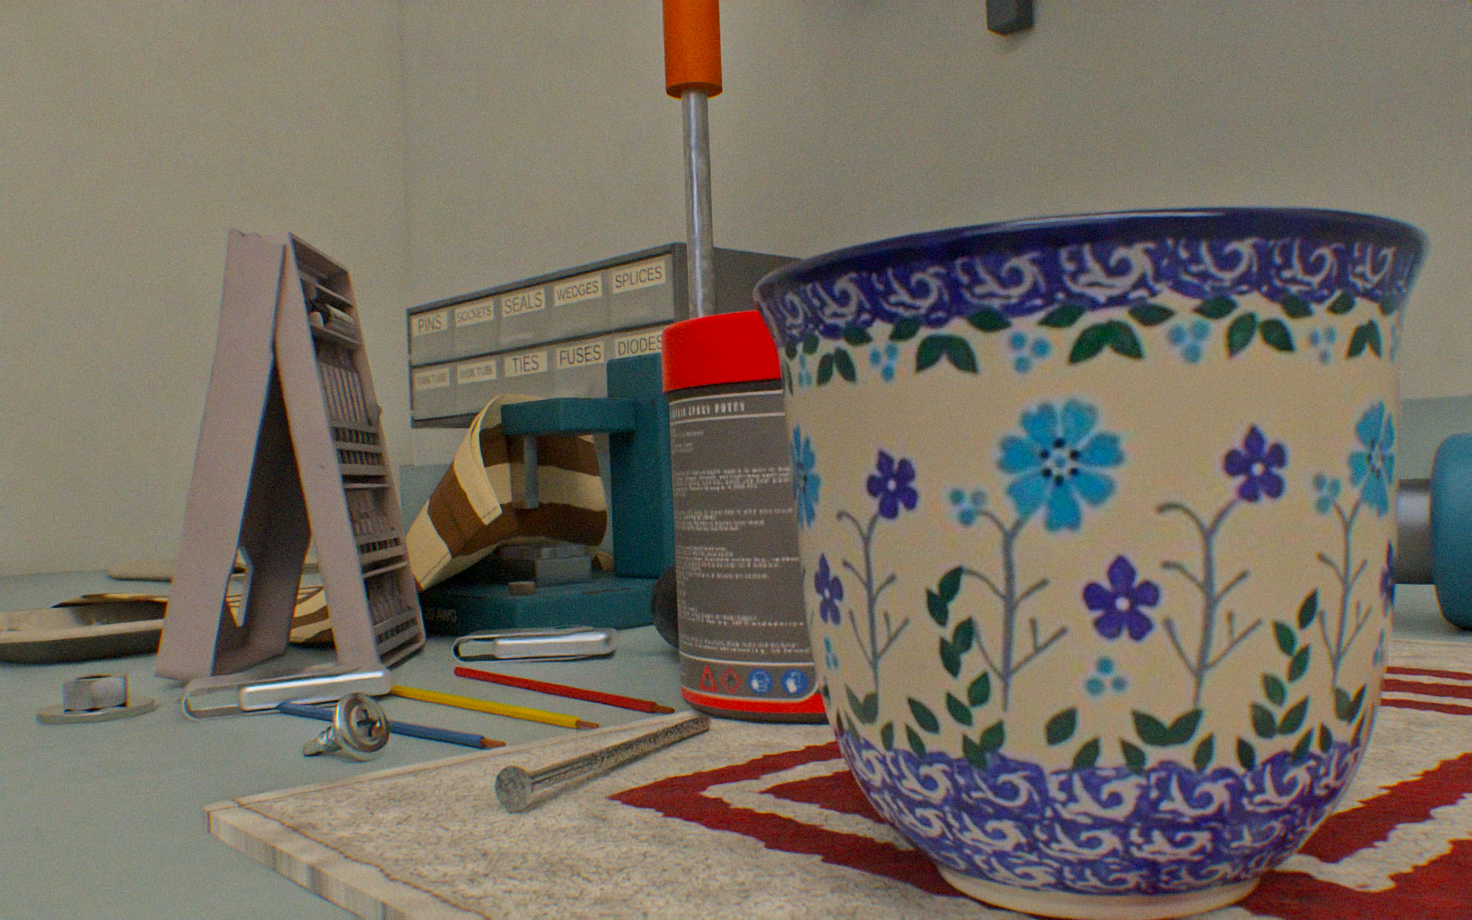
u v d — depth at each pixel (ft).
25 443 3.812
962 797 0.499
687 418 1.009
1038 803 0.482
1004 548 0.469
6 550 3.769
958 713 0.488
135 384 4.034
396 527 1.618
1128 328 0.452
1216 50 2.452
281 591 1.622
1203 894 0.512
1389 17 2.224
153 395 4.071
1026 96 2.763
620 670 1.376
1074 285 0.452
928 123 2.956
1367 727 0.510
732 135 3.434
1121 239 0.443
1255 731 0.468
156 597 1.819
